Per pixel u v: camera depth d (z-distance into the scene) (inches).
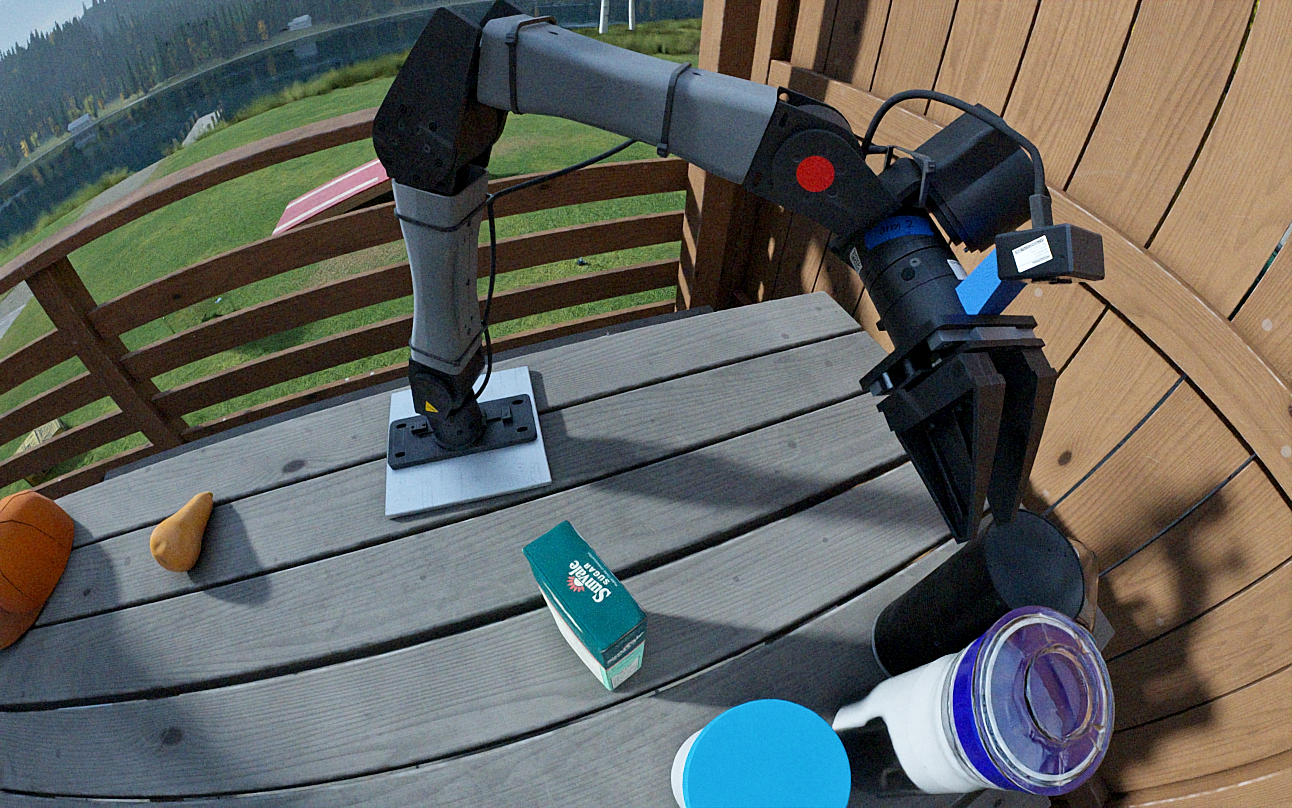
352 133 28.60
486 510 20.43
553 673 15.84
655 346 27.92
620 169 42.14
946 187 8.71
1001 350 8.50
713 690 15.69
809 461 22.81
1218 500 14.83
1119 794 19.32
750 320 30.10
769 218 49.08
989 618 10.81
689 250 48.42
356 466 21.68
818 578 18.75
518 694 15.21
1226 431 14.15
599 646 10.43
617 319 56.06
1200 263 13.93
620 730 14.62
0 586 10.18
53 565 13.61
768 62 37.77
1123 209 17.19
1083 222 18.74
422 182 11.01
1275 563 11.28
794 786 8.85
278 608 16.07
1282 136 7.57
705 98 8.55
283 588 16.69
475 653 16.07
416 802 12.18
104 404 58.38
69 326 24.96
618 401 24.90
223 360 67.15
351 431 22.63
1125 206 17.01
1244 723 11.36
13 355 22.58
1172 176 13.90
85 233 21.19
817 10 31.69
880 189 8.84
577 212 102.57
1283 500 11.02
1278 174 8.49
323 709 13.77
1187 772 14.37
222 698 13.06
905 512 20.97
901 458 23.65
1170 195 14.38
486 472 21.12
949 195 8.82
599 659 11.71
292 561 17.64
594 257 89.29
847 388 26.41
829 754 9.33
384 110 9.56
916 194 10.17
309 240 34.36
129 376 32.36
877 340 39.48
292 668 15.09
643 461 22.54
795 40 35.55
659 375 26.31
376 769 12.75
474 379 19.10
